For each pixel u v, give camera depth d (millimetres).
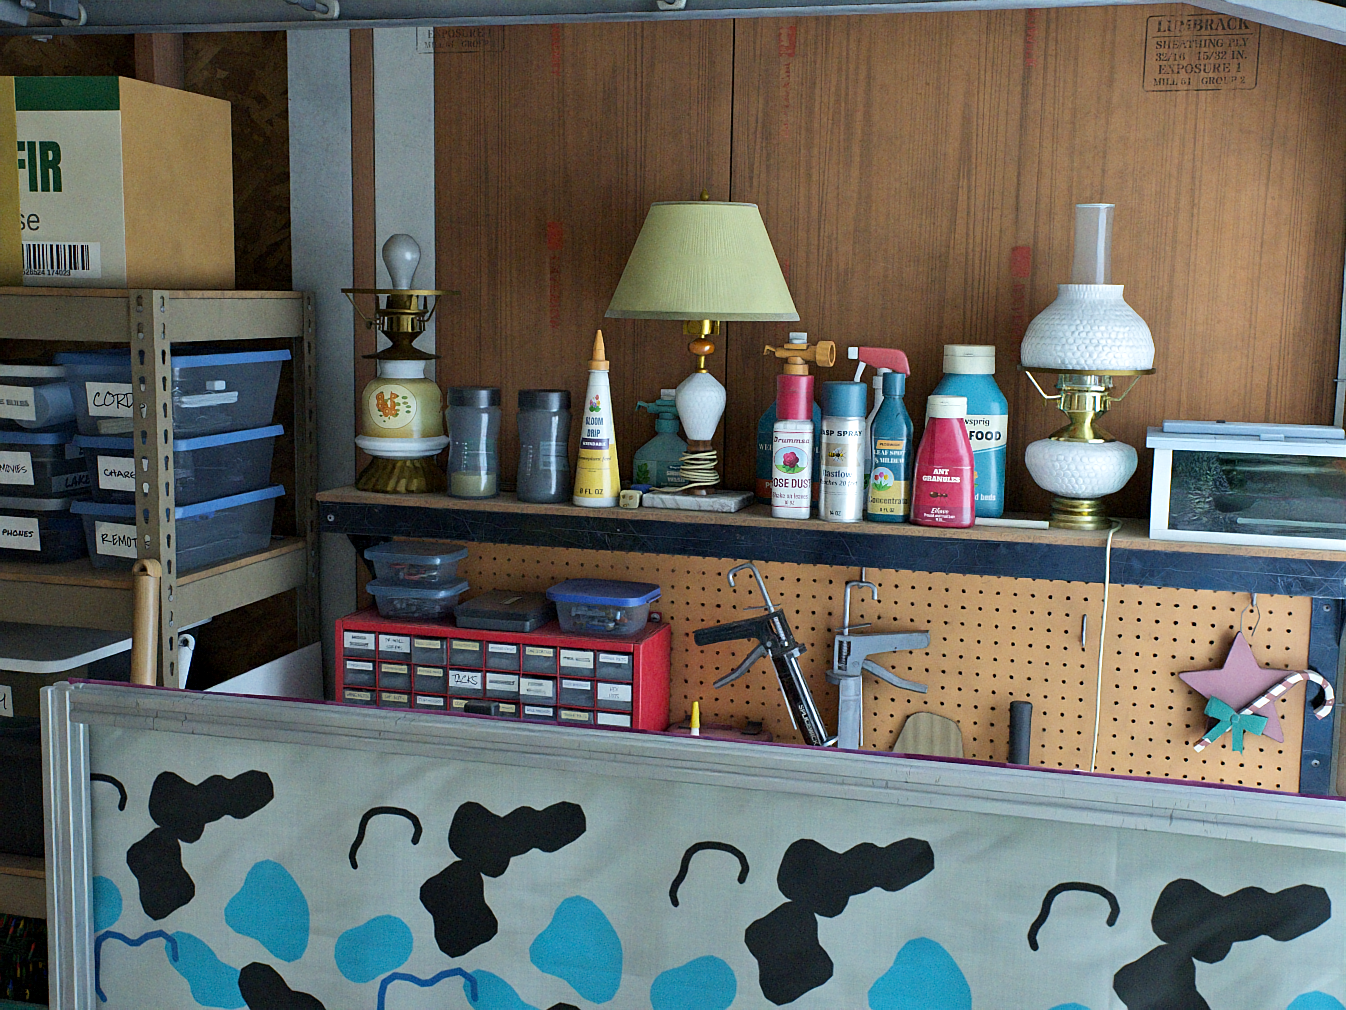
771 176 2432
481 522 2374
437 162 2579
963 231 2364
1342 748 2307
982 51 2324
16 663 2365
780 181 2429
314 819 1425
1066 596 2328
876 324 2417
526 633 2395
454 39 2545
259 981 1461
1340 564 2050
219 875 1454
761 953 1323
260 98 2745
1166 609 2291
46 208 2299
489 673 2437
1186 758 2373
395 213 2611
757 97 2423
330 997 1442
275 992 1460
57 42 2839
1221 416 2297
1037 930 1264
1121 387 2330
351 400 2672
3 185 2311
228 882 1453
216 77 2763
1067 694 2345
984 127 2337
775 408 2372
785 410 2235
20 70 2867
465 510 2378
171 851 1464
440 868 1399
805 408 2234
